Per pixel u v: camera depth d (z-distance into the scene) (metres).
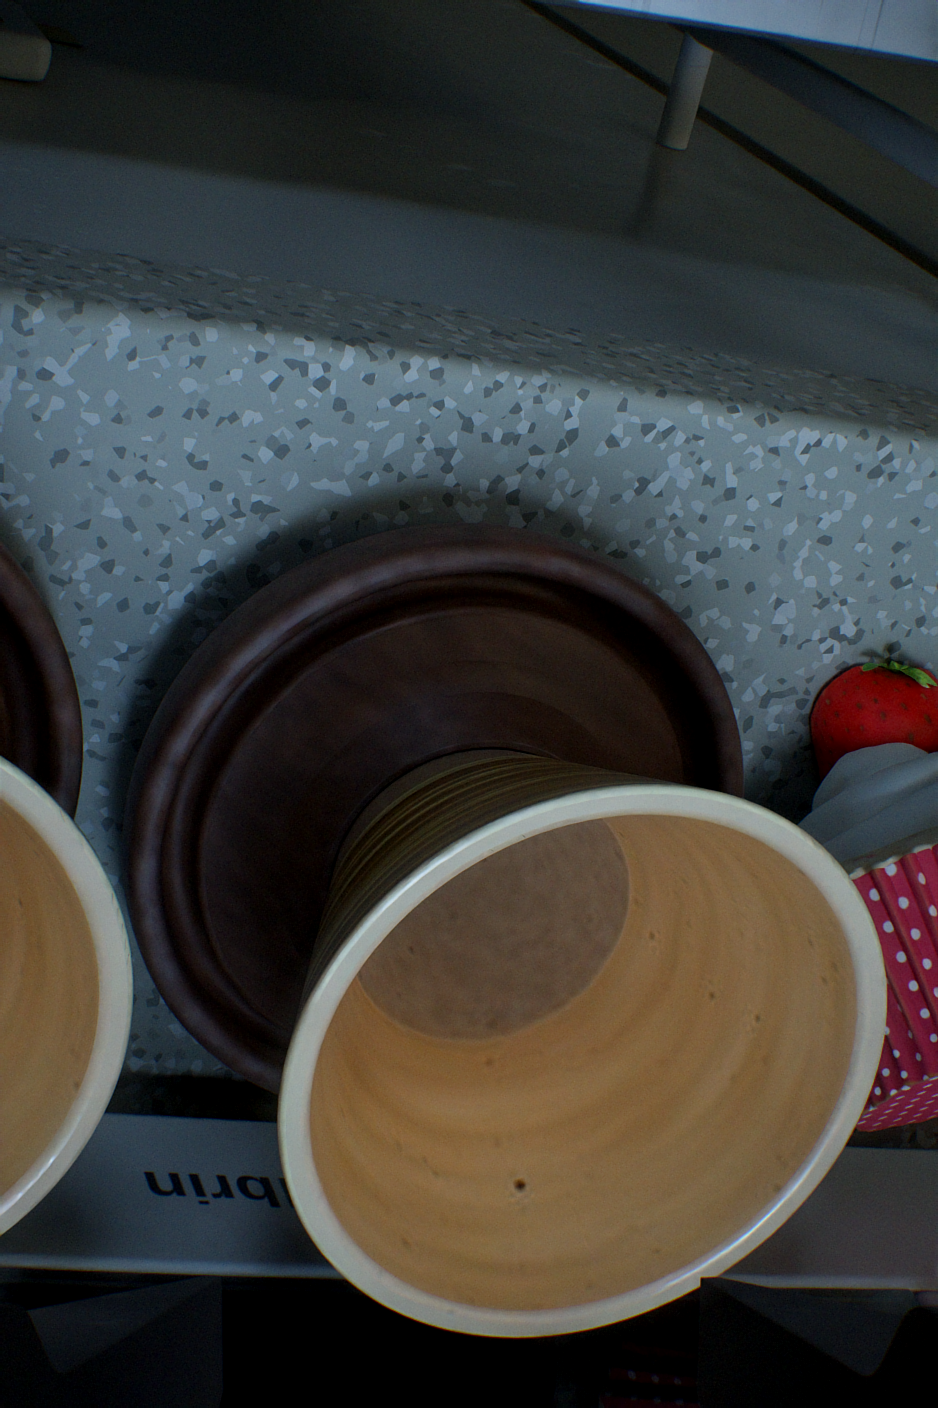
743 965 0.442
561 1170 0.448
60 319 0.439
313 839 0.455
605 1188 0.446
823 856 0.407
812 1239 0.507
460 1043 0.463
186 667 0.456
